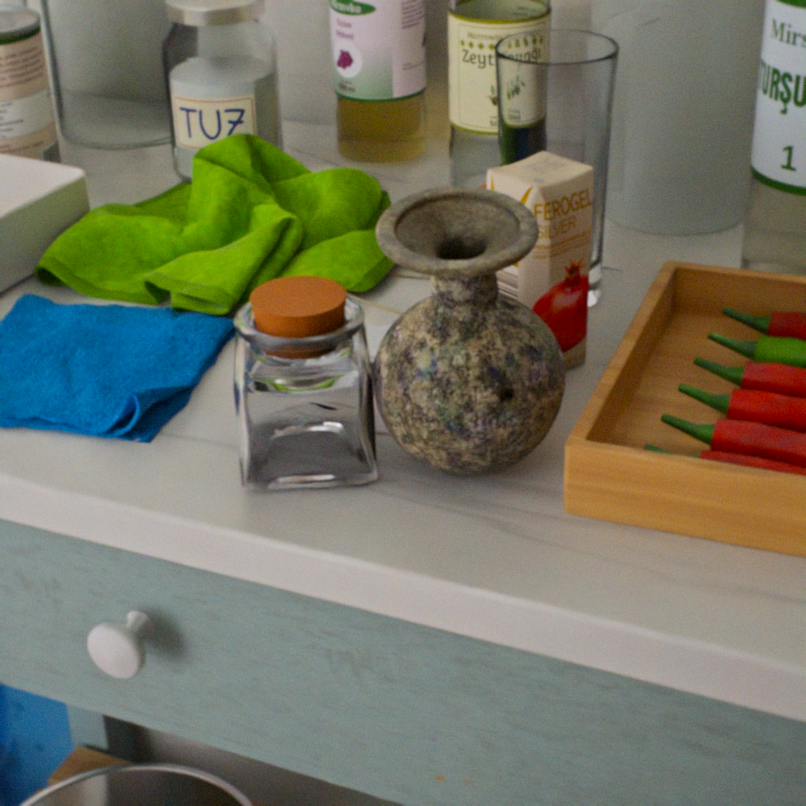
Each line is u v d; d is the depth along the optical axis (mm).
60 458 679
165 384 723
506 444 620
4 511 675
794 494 583
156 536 642
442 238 621
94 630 686
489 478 654
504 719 638
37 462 676
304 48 1073
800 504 584
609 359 751
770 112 760
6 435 699
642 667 565
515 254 587
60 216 867
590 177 696
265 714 700
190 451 681
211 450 682
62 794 1270
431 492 645
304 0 1055
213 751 1482
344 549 609
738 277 756
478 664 629
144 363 739
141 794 1293
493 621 585
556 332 716
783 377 681
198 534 631
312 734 693
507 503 636
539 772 644
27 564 720
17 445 690
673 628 558
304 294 634
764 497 589
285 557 616
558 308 710
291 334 621
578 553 602
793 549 595
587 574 590
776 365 686
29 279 856
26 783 1638
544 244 689
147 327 774
